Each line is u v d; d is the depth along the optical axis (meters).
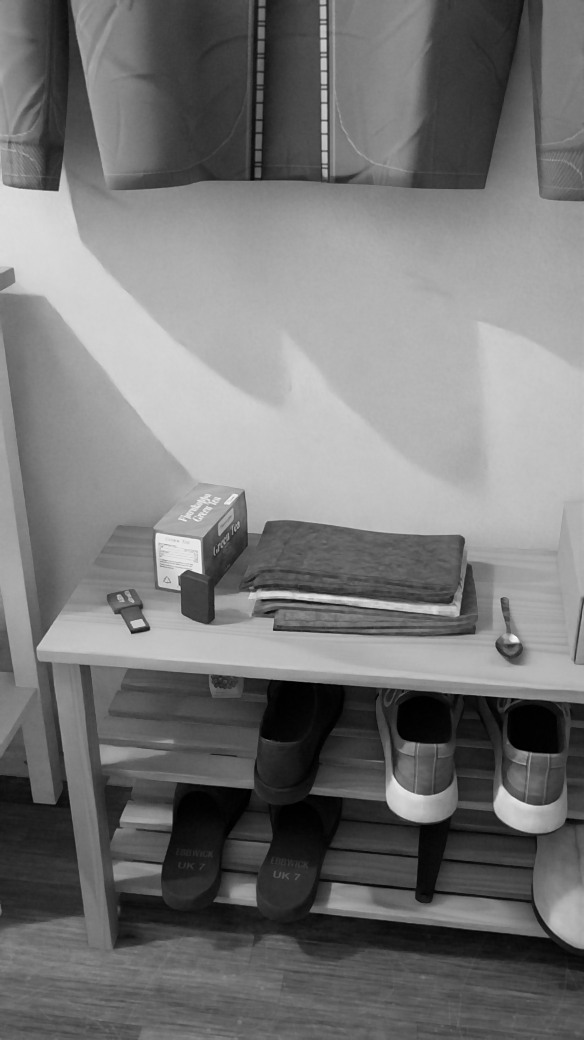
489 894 1.251
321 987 1.205
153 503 1.319
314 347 1.195
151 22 0.923
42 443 1.303
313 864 1.250
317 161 1.047
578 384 1.171
